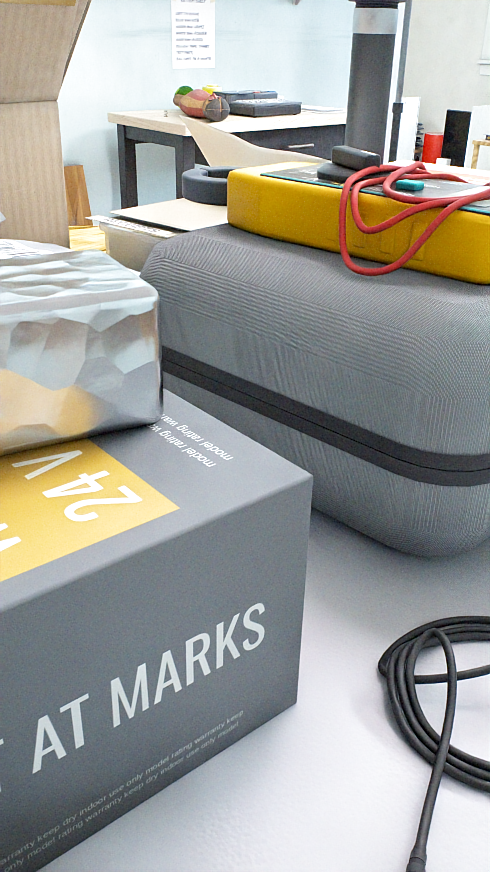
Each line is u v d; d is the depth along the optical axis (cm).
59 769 21.9
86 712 21.7
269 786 25.8
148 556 20.9
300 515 24.6
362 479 35.0
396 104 287.1
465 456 31.9
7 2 49.0
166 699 23.8
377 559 37.0
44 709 20.6
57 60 54.8
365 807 25.1
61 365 24.2
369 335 32.9
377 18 72.8
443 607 34.0
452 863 23.5
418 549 35.4
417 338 31.4
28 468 24.3
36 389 24.1
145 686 22.9
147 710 23.4
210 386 40.4
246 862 23.4
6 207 57.3
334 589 35.0
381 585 35.3
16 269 26.2
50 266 26.6
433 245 35.1
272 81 271.2
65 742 21.6
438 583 35.5
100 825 24.1
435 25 608.5
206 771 26.2
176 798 25.3
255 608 25.0
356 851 23.8
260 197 40.7
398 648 30.4
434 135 607.0
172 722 24.4
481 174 97.3
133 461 24.8
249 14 255.2
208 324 39.0
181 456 25.1
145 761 24.3
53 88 56.4
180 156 211.3
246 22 255.6
